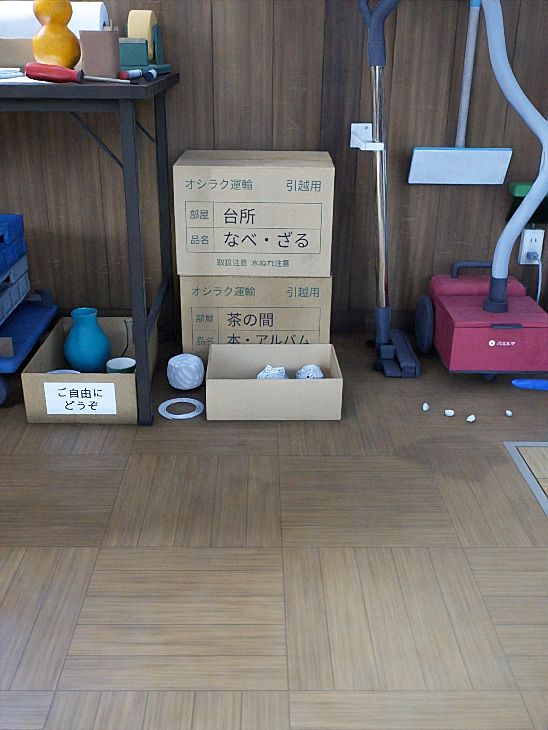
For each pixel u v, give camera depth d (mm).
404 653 1100
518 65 2012
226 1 1942
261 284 1920
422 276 2243
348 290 2253
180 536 1353
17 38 1775
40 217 2160
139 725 980
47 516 1405
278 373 1875
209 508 1434
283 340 1982
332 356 1899
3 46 1781
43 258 2209
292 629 1142
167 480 1523
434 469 1573
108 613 1170
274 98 2038
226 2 1943
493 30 1772
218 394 1737
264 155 1973
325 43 1980
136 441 1669
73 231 2178
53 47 1521
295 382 1730
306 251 1880
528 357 1894
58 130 2065
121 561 1286
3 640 1115
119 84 1448
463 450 1647
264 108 2048
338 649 1106
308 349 1932
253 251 1882
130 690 1032
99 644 1110
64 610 1175
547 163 1779
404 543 1341
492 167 2052
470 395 1903
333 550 1320
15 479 1521
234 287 1923
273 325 1965
